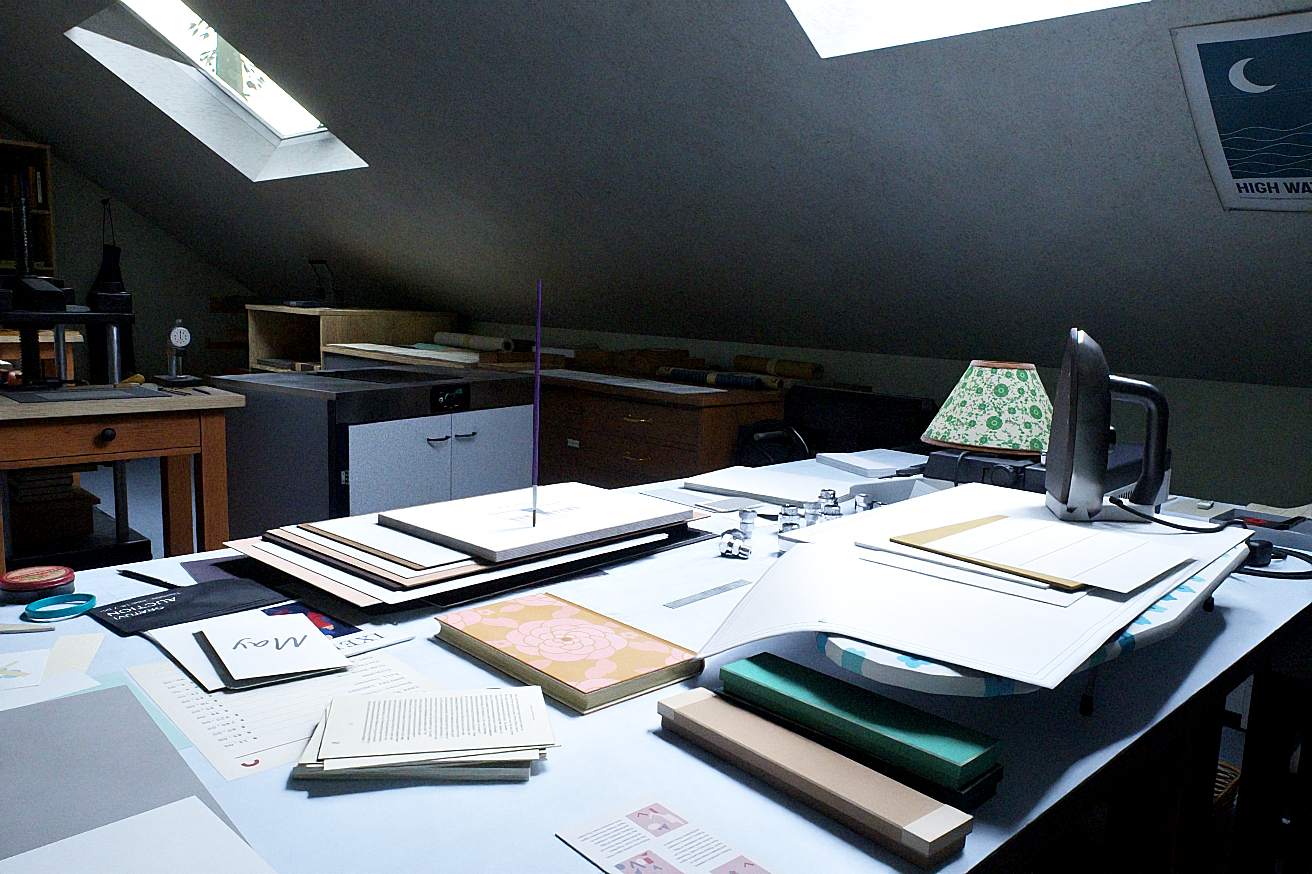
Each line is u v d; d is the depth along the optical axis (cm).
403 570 115.8
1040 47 201.8
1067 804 76.1
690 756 79.8
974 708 91.2
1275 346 254.9
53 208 597.3
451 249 459.5
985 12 206.6
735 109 266.2
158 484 563.2
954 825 66.1
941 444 164.6
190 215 609.1
